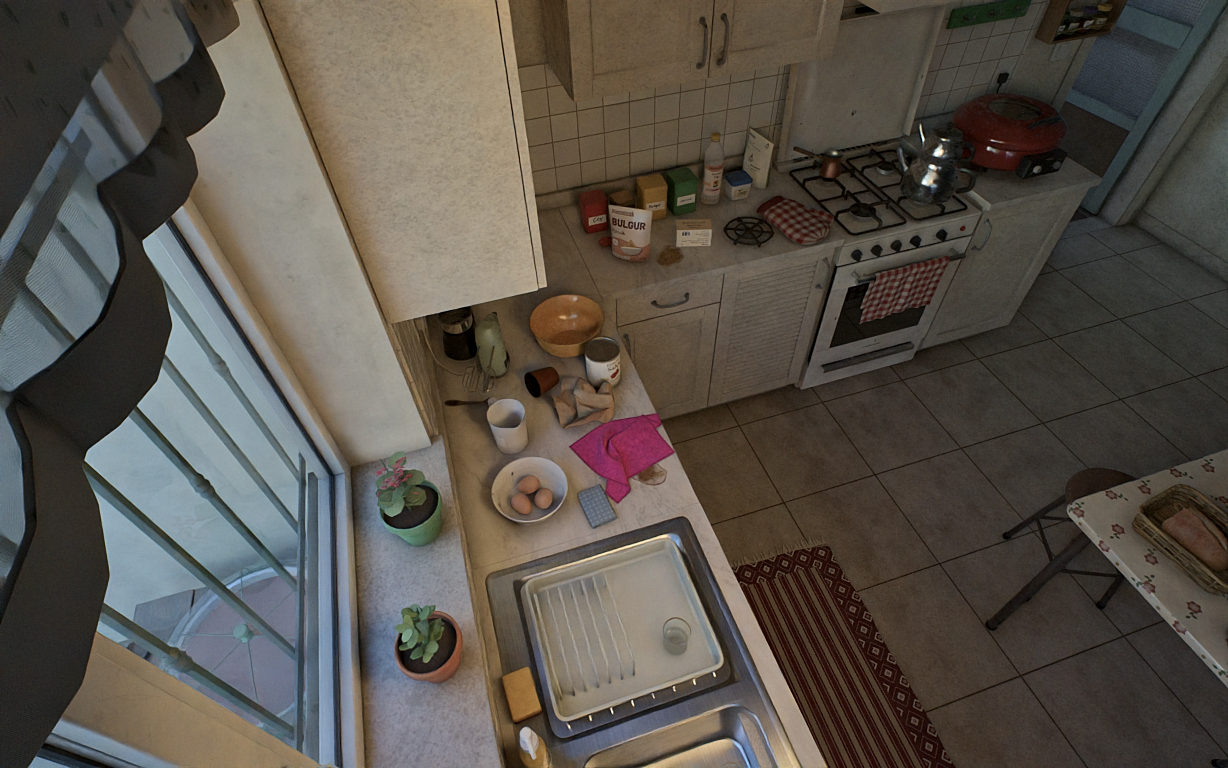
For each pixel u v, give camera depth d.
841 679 2.127
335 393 1.308
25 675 0.140
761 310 2.478
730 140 2.550
